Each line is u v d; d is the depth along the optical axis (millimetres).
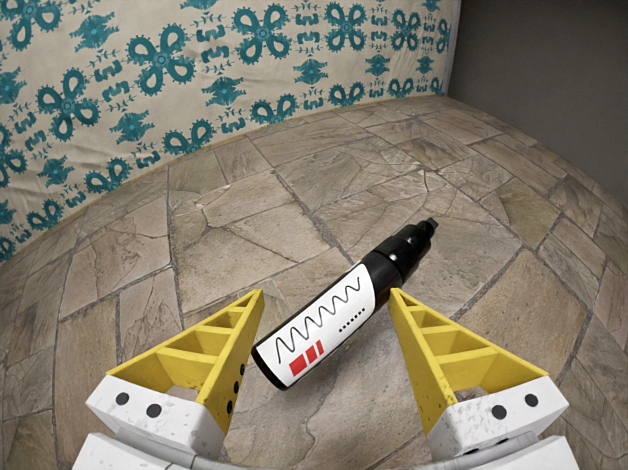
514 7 761
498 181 363
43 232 361
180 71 361
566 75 745
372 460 137
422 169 389
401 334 87
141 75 322
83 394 158
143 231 331
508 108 1253
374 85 606
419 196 340
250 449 146
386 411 164
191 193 386
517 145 473
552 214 300
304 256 280
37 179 293
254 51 406
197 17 300
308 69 492
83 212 398
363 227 304
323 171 396
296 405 173
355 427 157
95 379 173
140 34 266
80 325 217
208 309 238
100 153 367
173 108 405
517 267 242
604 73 514
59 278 272
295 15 381
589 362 141
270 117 539
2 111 163
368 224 307
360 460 138
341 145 458
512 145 471
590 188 352
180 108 414
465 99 1550
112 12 205
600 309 175
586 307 184
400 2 433
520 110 1174
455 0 459
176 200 377
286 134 512
